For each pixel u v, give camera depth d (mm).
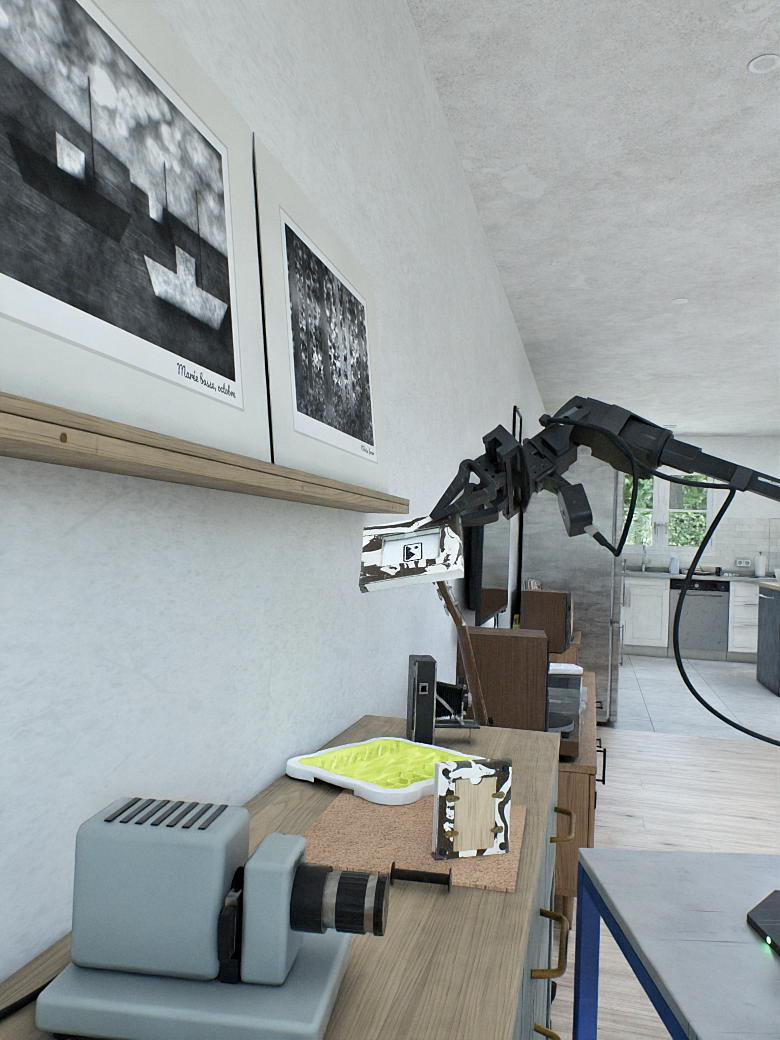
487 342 3526
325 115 1398
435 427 2443
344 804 1113
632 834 3186
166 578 923
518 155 2674
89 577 782
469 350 3041
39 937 726
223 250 980
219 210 978
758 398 6688
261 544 1186
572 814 1428
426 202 2219
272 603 1234
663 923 813
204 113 958
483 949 737
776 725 5324
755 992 692
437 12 1968
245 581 1135
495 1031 613
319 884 613
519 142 2587
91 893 611
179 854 603
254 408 1033
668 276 3798
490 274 3552
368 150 1659
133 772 869
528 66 2176
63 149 680
